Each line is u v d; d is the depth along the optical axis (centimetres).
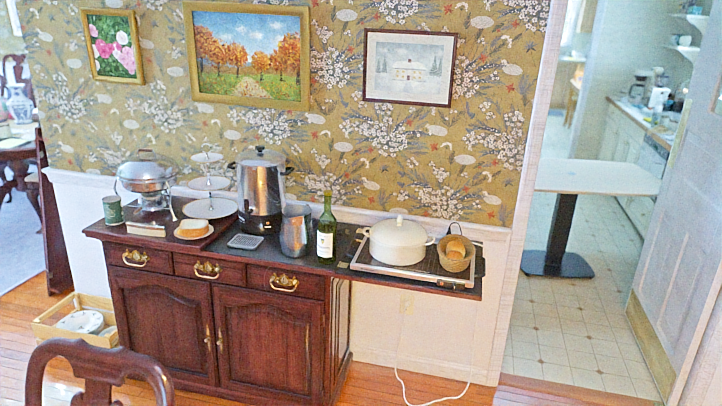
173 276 215.6
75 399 119.6
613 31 529.3
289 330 211.3
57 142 262.3
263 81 222.4
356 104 218.2
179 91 235.3
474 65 201.2
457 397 245.6
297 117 226.7
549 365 271.7
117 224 216.2
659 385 254.3
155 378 114.1
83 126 254.9
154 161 216.1
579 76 748.4
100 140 255.7
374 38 204.1
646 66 534.3
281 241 199.8
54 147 263.9
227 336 221.6
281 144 233.4
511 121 206.0
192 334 224.9
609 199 509.1
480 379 255.0
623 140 486.3
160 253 211.7
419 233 192.7
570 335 297.1
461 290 183.3
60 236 305.2
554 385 256.9
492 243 227.7
